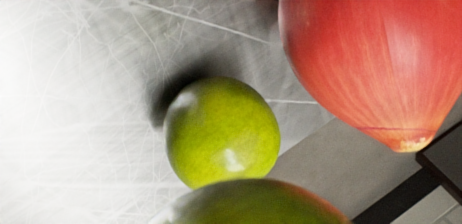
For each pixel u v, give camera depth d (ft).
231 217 0.304
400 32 0.672
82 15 0.721
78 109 0.798
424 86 0.701
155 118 0.876
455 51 0.696
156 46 0.803
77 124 0.812
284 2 0.754
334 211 0.331
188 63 0.848
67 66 0.752
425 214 7.870
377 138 0.774
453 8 0.684
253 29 0.871
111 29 0.753
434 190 8.017
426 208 7.910
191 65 0.852
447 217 7.782
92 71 0.775
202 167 0.788
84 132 0.826
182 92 0.827
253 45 0.889
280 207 0.312
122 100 0.827
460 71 0.717
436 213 7.841
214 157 0.782
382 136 0.762
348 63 0.698
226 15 0.832
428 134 0.755
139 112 0.854
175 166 0.815
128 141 0.875
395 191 8.131
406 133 0.746
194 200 0.327
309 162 6.812
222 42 0.856
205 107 0.792
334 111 0.769
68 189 0.870
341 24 0.688
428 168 7.774
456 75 0.716
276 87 0.965
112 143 0.862
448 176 7.598
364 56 0.687
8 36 0.687
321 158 6.885
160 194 0.975
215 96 0.799
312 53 0.722
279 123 1.020
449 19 0.682
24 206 0.846
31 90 0.745
